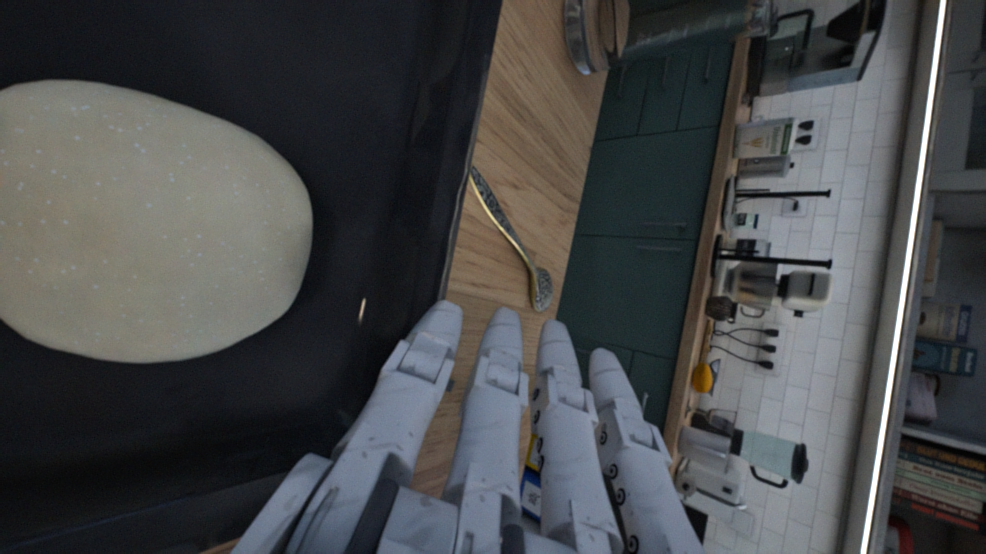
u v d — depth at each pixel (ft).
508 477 0.196
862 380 4.267
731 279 4.257
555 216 0.863
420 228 0.453
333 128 0.404
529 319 0.833
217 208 0.230
